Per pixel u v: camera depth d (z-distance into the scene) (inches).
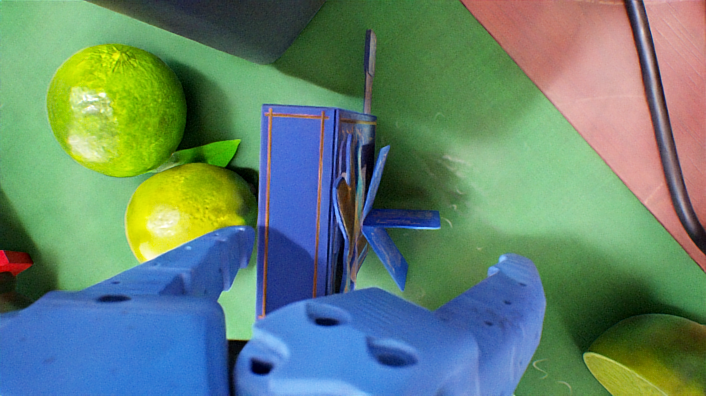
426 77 8.40
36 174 10.11
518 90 8.15
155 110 7.58
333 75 8.69
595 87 7.93
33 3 9.60
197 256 4.12
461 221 8.61
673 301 8.13
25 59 9.80
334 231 5.40
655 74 7.54
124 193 9.78
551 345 8.60
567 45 7.92
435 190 8.62
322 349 1.98
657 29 7.66
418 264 8.86
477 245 8.61
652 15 7.64
